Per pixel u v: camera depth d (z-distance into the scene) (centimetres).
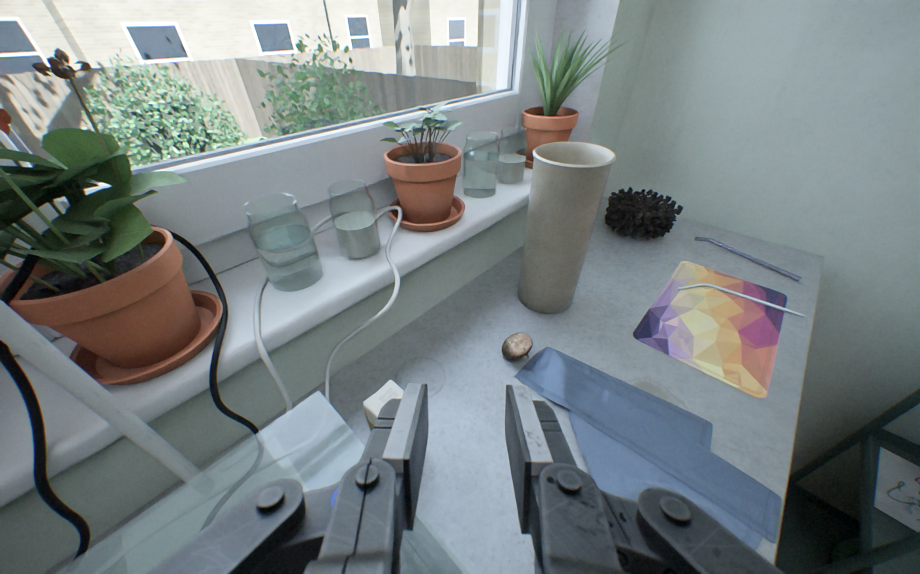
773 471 37.0
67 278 28.1
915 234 62.7
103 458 31.1
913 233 62.8
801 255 69.9
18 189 20.1
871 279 69.5
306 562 6.5
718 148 77.0
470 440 40.6
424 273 54.3
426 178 45.5
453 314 58.2
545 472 7.3
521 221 70.7
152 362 31.2
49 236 23.6
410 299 54.5
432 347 52.4
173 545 31.7
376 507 6.5
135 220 24.1
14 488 24.8
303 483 35.9
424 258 48.0
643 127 85.4
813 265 67.0
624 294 61.4
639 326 54.8
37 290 26.9
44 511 29.5
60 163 24.8
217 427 38.5
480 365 49.4
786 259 68.9
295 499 6.7
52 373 21.8
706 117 75.9
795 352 49.9
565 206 44.8
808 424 90.6
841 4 56.8
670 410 42.8
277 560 6.3
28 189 22.4
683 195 86.2
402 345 52.9
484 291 63.0
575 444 39.9
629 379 46.9
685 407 43.2
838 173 65.9
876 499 67.7
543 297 55.4
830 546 87.0
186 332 32.6
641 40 75.6
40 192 22.0
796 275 64.6
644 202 75.5
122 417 26.0
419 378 47.8
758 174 74.2
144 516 35.0
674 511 6.2
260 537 5.9
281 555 6.3
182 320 31.8
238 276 43.2
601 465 37.5
